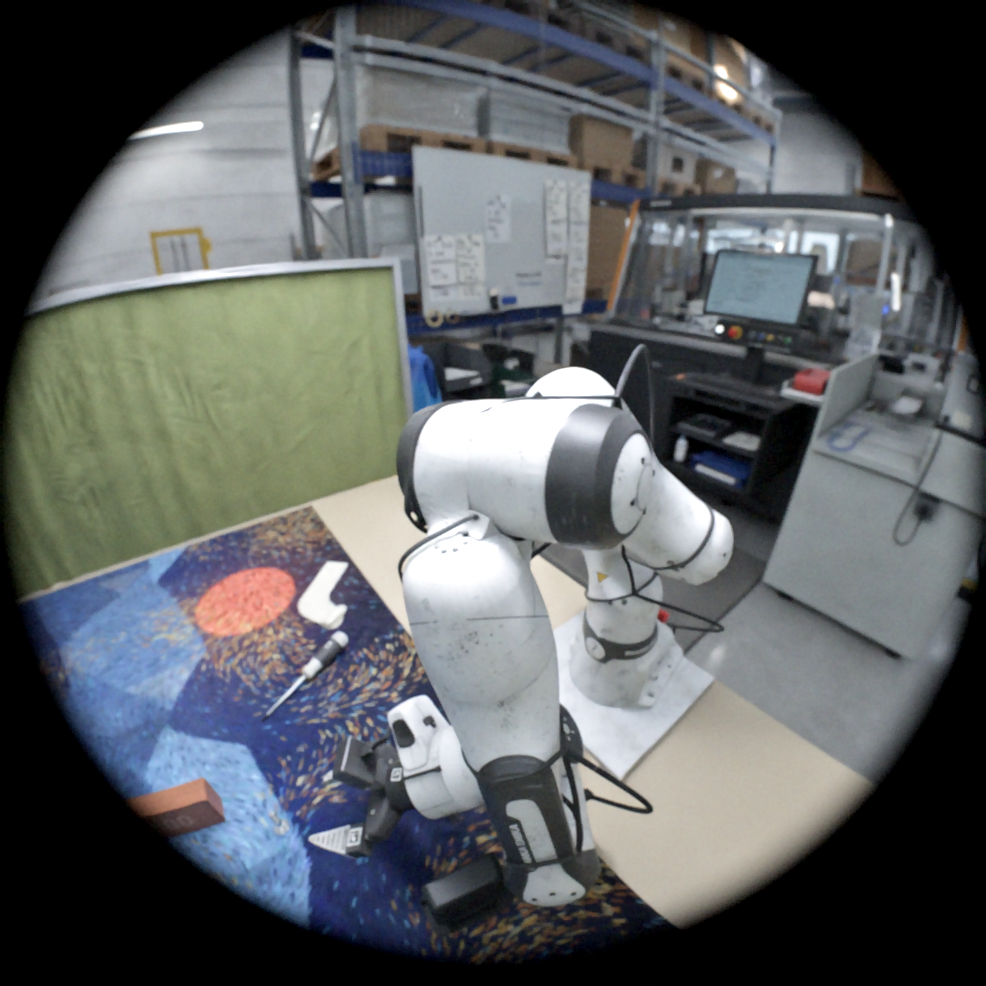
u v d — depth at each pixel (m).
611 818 0.549
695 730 0.662
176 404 1.016
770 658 1.709
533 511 0.281
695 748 0.634
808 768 0.581
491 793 0.312
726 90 3.760
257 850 0.494
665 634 0.734
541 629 0.314
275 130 5.413
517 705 0.312
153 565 1.040
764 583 2.130
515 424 0.293
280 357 1.137
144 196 4.785
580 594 0.960
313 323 1.157
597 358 3.277
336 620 0.880
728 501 2.832
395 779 0.444
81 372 0.855
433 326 2.912
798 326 1.834
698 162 4.112
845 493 1.627
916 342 1.807
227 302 1.006
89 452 0.921
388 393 1.375
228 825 0.519
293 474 1.270
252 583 0.992
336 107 2.100
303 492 1.312
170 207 5.042
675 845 0.508
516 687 0.305
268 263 6.083
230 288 0.997
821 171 8.747
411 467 0.347
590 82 3.487
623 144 3.230
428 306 2.761
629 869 0.486
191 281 0.939
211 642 0.826
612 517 0.265
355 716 0.695
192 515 1.127
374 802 0.447
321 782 0.592
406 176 2.432
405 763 0.431
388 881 0.476
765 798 0.550
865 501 1.570
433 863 0.499
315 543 1.138
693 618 1.930
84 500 0.944
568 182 3.040
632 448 0.269
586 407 0.285
